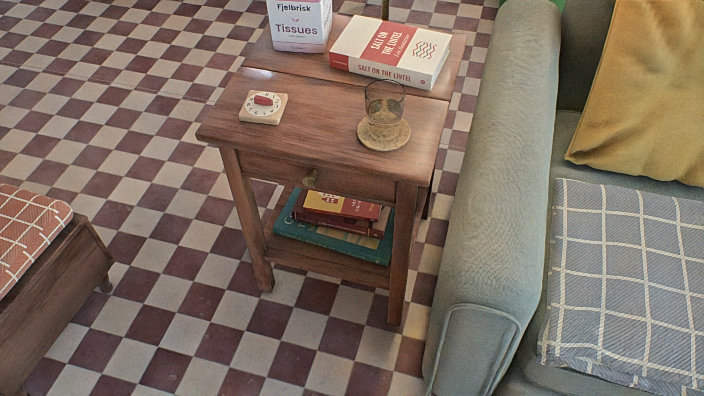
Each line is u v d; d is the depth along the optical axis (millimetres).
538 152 1016
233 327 1456
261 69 1161
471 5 2412
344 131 1031
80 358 1411
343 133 1028
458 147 1862
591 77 1325
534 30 1246
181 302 1507
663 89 1142
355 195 1090
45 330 1292
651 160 1163
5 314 1162
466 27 2307
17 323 1206
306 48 1181
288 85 1121
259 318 1470
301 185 1115
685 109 1142
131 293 1528
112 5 2469
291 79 1133
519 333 857
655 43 1108
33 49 2266
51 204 1257
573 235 1090
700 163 1149
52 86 2113
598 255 1060
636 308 984
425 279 1536
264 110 1049
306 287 1527
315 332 1441
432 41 1140
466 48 2215
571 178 1220
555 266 1051
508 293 836
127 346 1429
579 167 1231
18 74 2163
